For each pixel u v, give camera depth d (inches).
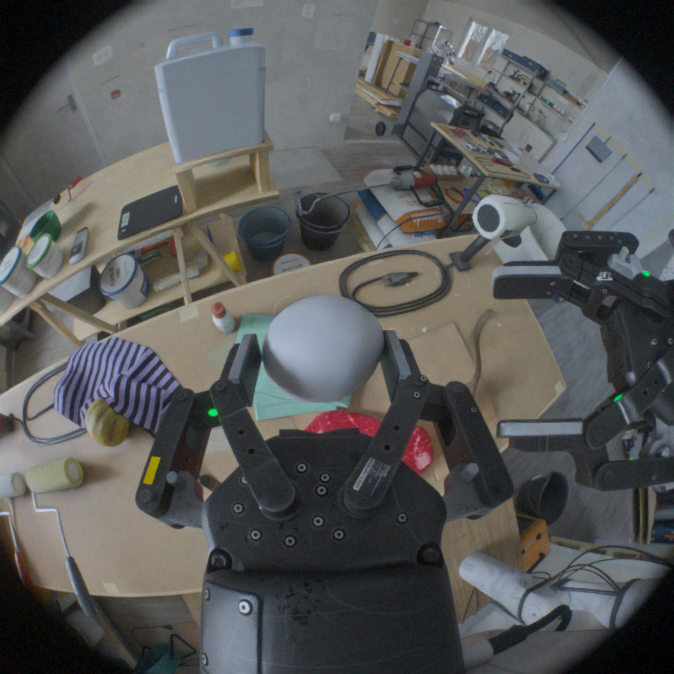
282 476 2.77
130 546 11.55
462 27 85.69
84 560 9.17
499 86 104.04
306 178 71.54
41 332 39.55
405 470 3.19
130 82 27.84
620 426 2.40
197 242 44.36
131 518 12.57
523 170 46.27
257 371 5.64
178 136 15.02
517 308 26.00
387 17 102.37
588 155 56.13
